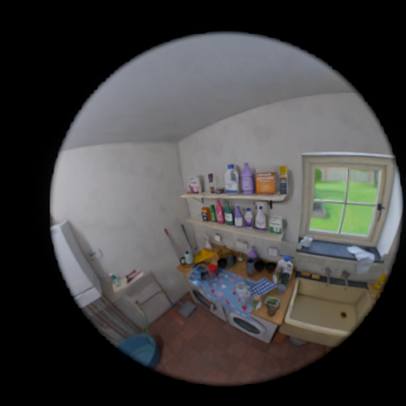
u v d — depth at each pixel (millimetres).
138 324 1072
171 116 786
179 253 1736
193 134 1316
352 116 451
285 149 833
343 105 457
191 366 727
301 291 987
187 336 1112
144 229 1285
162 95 500
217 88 543
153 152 1279
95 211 822
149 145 1219
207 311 1503
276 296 855
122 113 516
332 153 701
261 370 643
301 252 992
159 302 1409
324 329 472
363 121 414
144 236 1286
